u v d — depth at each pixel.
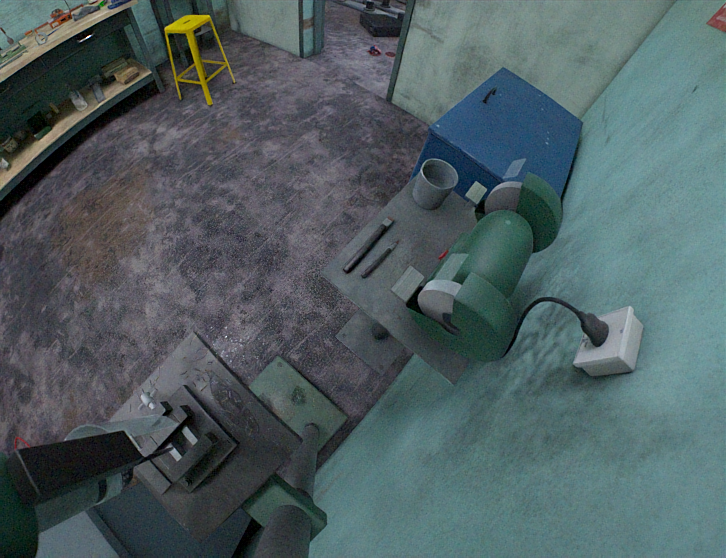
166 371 0.396
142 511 0.502
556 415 0.280
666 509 0.096
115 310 1.270
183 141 1.791
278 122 1.922
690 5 0.409
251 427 0.379
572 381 0.297
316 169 1.760
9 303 1.159
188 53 2.343
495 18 1.153
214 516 0.310
